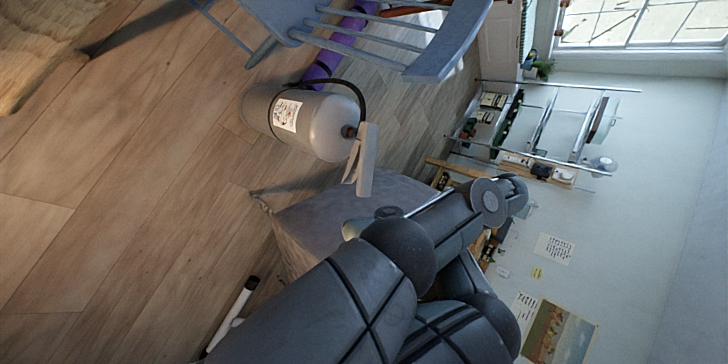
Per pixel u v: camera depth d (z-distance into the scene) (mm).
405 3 521
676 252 1558
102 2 184
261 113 760
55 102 567
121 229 760
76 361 773
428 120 2146
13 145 538
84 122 618
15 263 600
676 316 1344
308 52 1061
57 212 633
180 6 685
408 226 62
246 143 994
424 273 58
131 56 645
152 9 643
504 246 2132
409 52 1608
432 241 64
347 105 606
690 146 1760
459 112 2632
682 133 1819
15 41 159
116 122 668
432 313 54
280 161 1153
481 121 2609
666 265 1556
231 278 1157
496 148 2163
